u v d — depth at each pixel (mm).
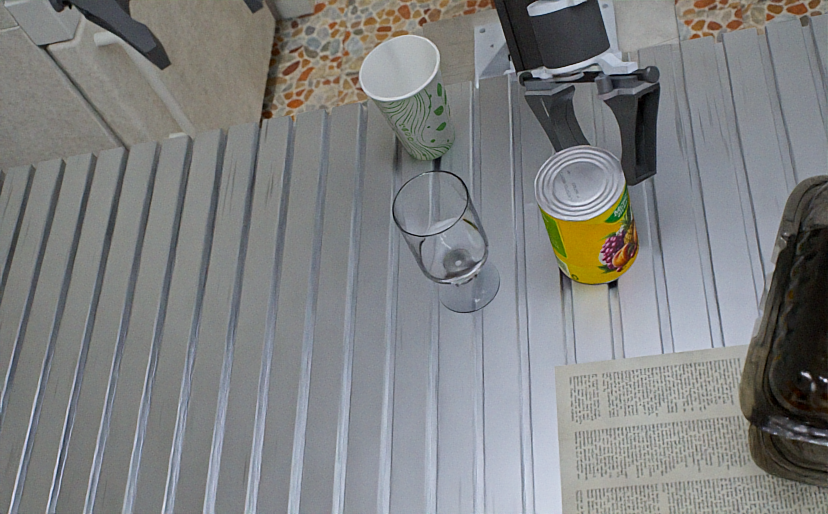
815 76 1020
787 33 1041
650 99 851
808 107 990
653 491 847
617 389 901
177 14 1883
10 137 1759
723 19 2063
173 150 1211
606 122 1050
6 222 1231
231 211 1136
